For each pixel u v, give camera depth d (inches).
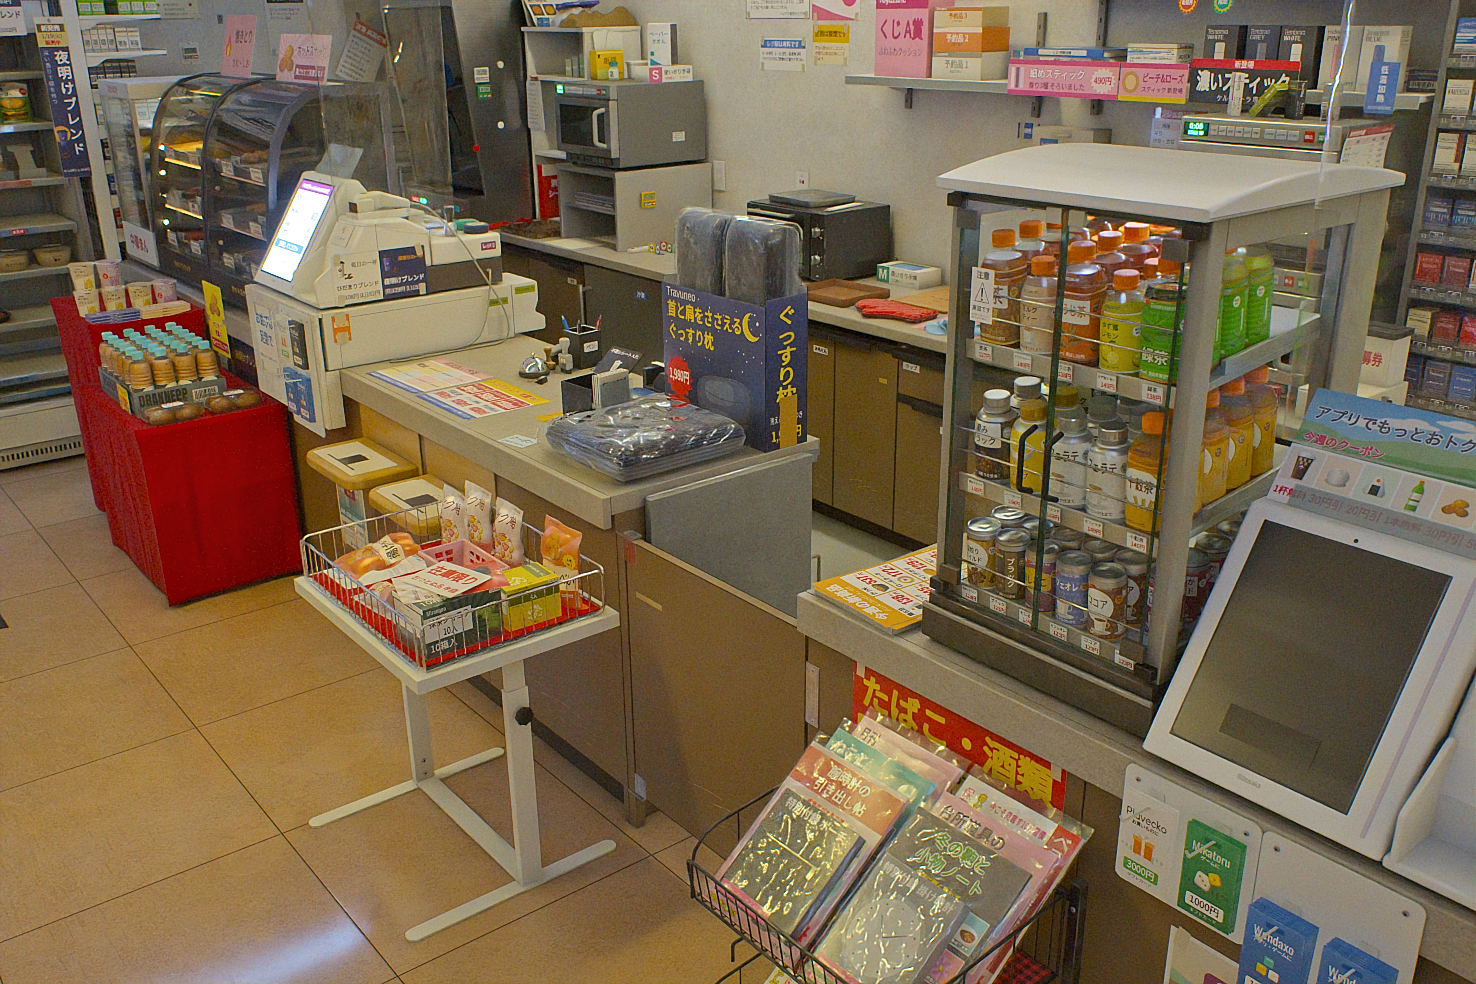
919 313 164.07
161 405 155.89
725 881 78.38
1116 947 73.77
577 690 118.88
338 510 157.49
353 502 152.73
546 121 242.30
